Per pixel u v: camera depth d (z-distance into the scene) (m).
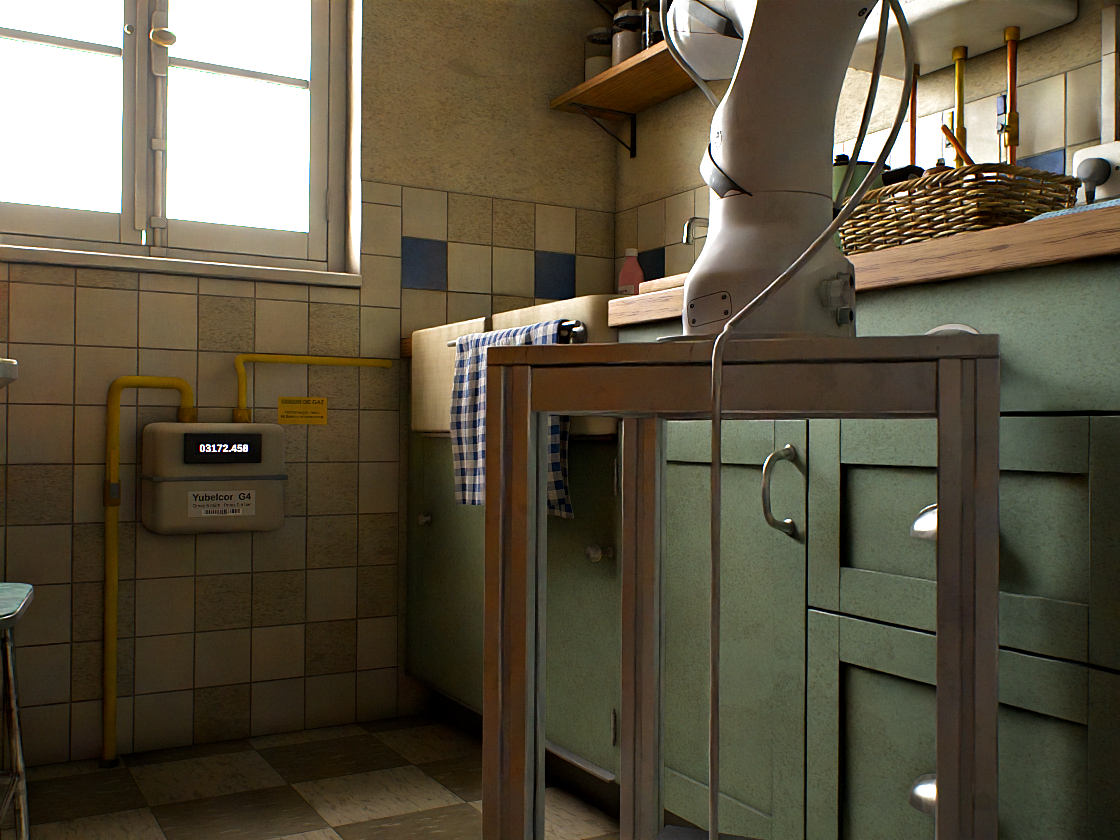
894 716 1.235
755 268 0.868
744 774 1.463
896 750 1.232
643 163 2.701
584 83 2.548
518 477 0.863
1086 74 1.648
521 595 0.861
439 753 2.219
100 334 2.172
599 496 1.807
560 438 1.764
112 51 2.291
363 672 2.449
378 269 2.470
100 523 2.173
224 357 2.296
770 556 1.422
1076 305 1.034
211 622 2.281
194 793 1.964
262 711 2.334
